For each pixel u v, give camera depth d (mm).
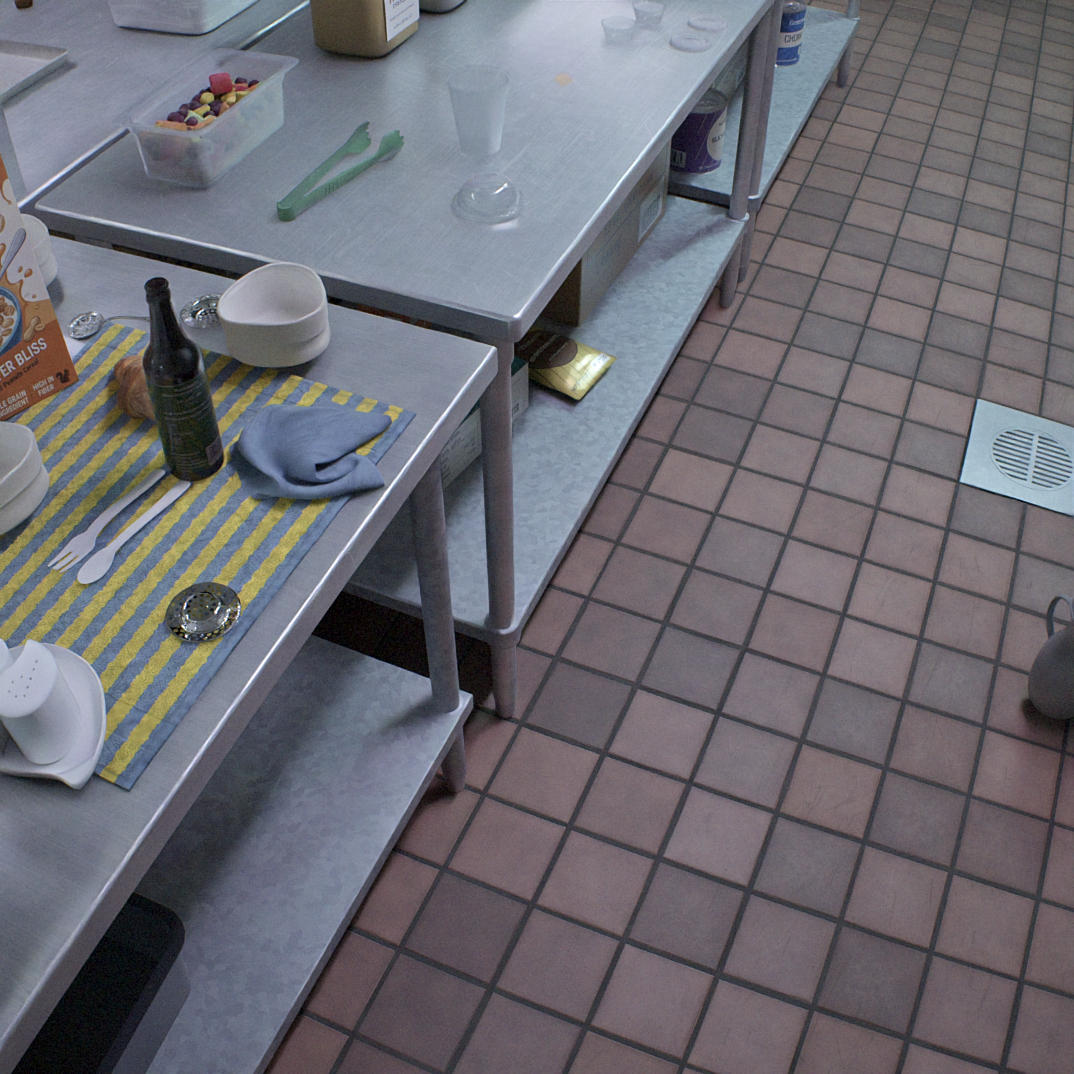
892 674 2074
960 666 2084
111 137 1665
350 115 1681
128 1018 1232
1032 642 2121
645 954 1712
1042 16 4342
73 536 1083
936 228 3124
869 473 2436
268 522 1096
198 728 940
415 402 1221
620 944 1726
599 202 1500
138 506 1111
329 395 1224
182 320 1311
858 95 3704
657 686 2061
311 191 1525
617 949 1721
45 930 810
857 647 2118
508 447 1541
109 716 941
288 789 1631
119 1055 1200
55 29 1984
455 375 1252
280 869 1543
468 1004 1657
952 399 2609
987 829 1848
